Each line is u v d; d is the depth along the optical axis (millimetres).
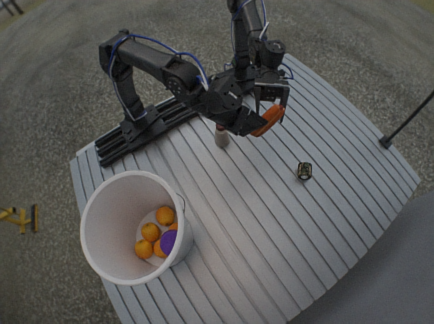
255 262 599
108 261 425
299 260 593
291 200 684
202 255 627
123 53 382
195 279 585
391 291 449
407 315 307
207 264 613
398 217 903
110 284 570
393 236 772
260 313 535
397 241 697
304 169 679
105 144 843
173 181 735
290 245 617
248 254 612
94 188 740
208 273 590
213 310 536
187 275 588
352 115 848
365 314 450
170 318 525
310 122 832
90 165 783
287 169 737
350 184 698
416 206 802
